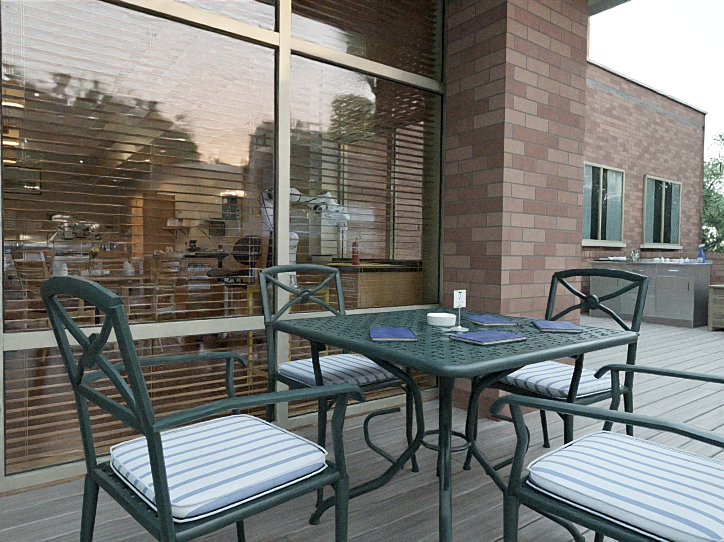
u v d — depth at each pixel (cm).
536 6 296.9
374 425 280.3
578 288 334.2
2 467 197.2
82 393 116.9
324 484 120.2
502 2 283.6
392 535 170.9
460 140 310.4
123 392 95.5
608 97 970.1
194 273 660.4
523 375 206.7
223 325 249.0
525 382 200.7
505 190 285.5
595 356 482.4
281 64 262.8
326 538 168.6
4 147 206.8
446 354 122.7
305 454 123.3
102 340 94.6
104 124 1093.1
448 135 318.7
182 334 237.1
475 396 167.4
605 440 134.1
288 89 265.7
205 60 254.6
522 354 123.3
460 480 213.3
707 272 707.9
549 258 313.3
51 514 181.7
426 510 187.9
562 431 274.3
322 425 190.0
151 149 811.0
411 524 178.0
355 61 290.8
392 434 266.5
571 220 326.5
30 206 1204.2
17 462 225.5
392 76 307.5
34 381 364.6
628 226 1034.1
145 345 509.2
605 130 967.6
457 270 313.5
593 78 936.0
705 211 1746.7
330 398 192.0
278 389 268.2
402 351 125.5
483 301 296.7
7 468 210.6
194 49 251.4
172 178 913.4
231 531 172.0
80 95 973.6
